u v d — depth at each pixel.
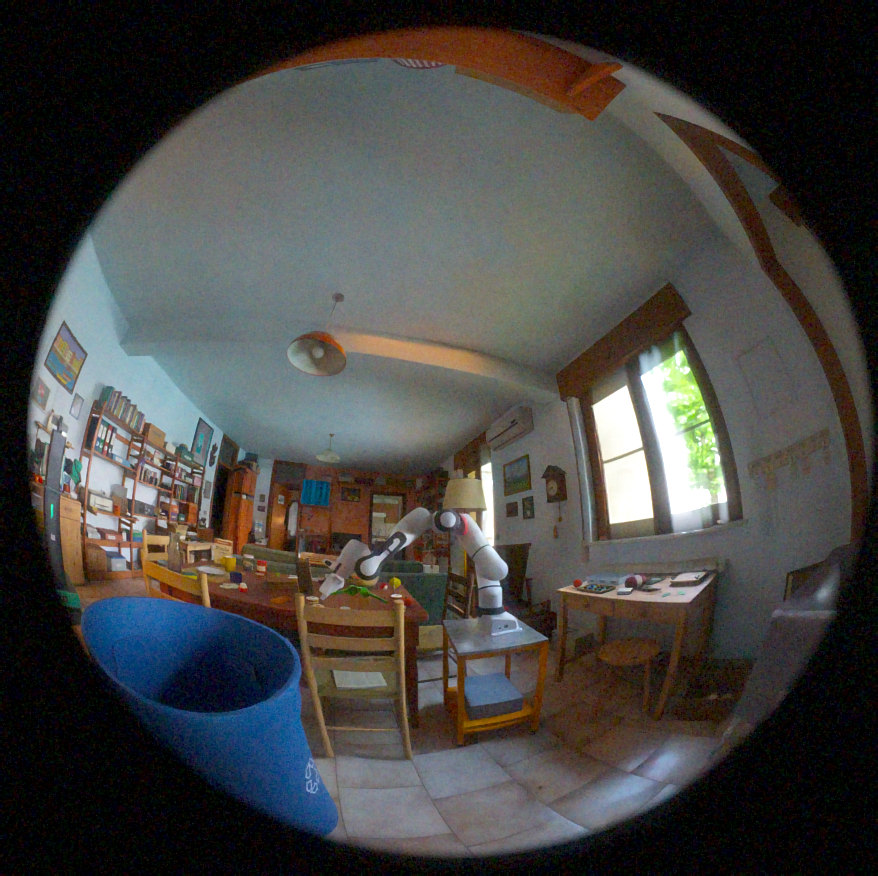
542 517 2.610
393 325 2.046
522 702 0.790
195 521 2.785
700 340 1.121
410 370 2.237
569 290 1.624
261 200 0.782
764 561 0.559
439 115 0.509
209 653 0.388
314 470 6.454
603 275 1.431
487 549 1.138
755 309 0.651
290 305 1.685
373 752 0.513
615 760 0.277
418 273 1.555
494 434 3.440
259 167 0.556
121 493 1.182
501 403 3.384
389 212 1.090
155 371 1.843
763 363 0.682
